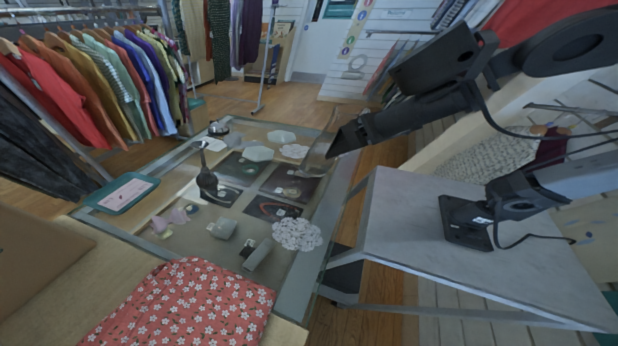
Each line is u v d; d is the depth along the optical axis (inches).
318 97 123.51
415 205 17.71
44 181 46.13
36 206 62.47
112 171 75.01
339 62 104.22
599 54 6.97
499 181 13.28
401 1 79.13
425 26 82.05
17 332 10.73
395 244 14.93
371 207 17.62
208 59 92.29
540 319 13.45
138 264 13.44
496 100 42.91
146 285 11.17
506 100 40.15
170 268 12.32
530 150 28.88
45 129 46.01
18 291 11.04
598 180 9.80
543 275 13.11
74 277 12.86
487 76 8.63
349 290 32.50
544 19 27.19
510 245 14.19
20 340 10.47
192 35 90.07
